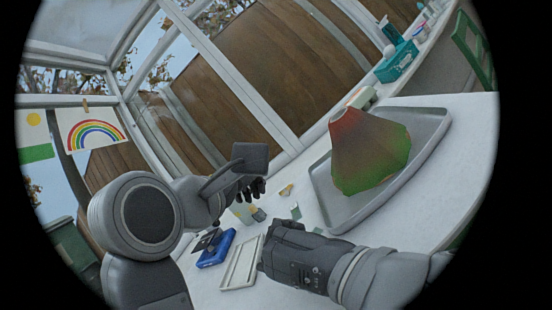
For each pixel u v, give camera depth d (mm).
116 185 69
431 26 476
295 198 404
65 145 296
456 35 218
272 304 134
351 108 290
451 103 166
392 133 238
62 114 328
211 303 179
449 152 125
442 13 416
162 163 947
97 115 490
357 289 54
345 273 73
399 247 101
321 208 259
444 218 77
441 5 404
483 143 73
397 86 462
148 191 86
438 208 93
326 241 115
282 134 785
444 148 137
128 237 57
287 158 788
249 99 803
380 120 269
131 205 69
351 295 54
